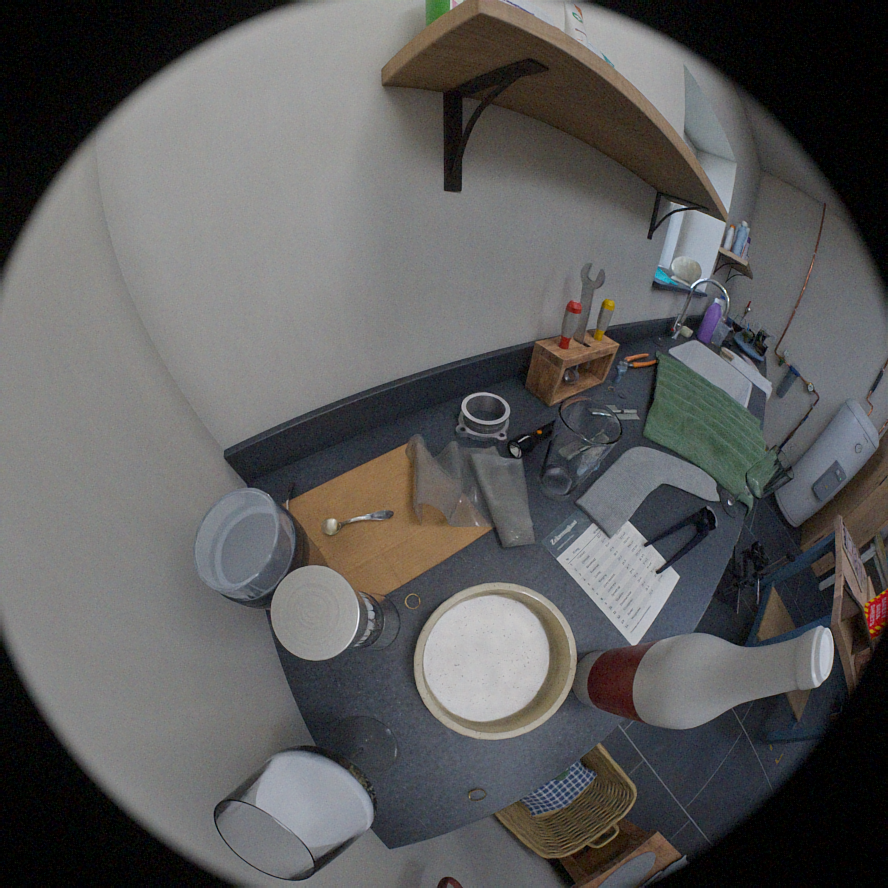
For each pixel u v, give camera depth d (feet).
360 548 1.141
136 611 0.298
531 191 0.993
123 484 0.409
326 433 1.462
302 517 1.233
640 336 2.659
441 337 1.488
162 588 0.427
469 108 0.544
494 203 0.994
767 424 4.506
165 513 0.571
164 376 0.736
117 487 0.382
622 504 1.232
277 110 0.305
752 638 1.891
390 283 1.113
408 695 0.757
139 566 0.375
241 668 0.559
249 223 0.612
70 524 0.190
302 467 1.451
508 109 0.569
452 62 0.235
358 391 1.462
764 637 1.725
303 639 0.425
